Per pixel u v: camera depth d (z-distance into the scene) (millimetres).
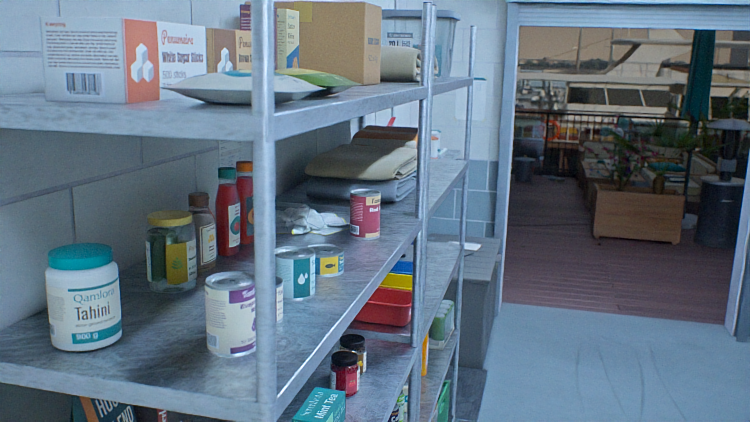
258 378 844
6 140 1041
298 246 1266
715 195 6897
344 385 1636
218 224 1448
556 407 3648
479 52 4686
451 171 2678
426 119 1814
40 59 1098
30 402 1135
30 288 1116
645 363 4215
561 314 5011
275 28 1477
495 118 4753
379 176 2034
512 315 4967
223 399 863
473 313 3944
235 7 1768
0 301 1054
